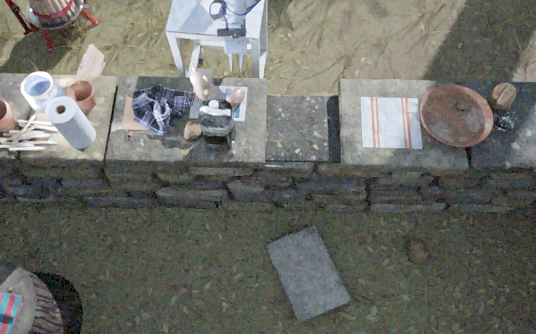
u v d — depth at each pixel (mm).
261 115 2145
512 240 2629
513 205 2511
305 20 3165
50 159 2076
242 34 1971
